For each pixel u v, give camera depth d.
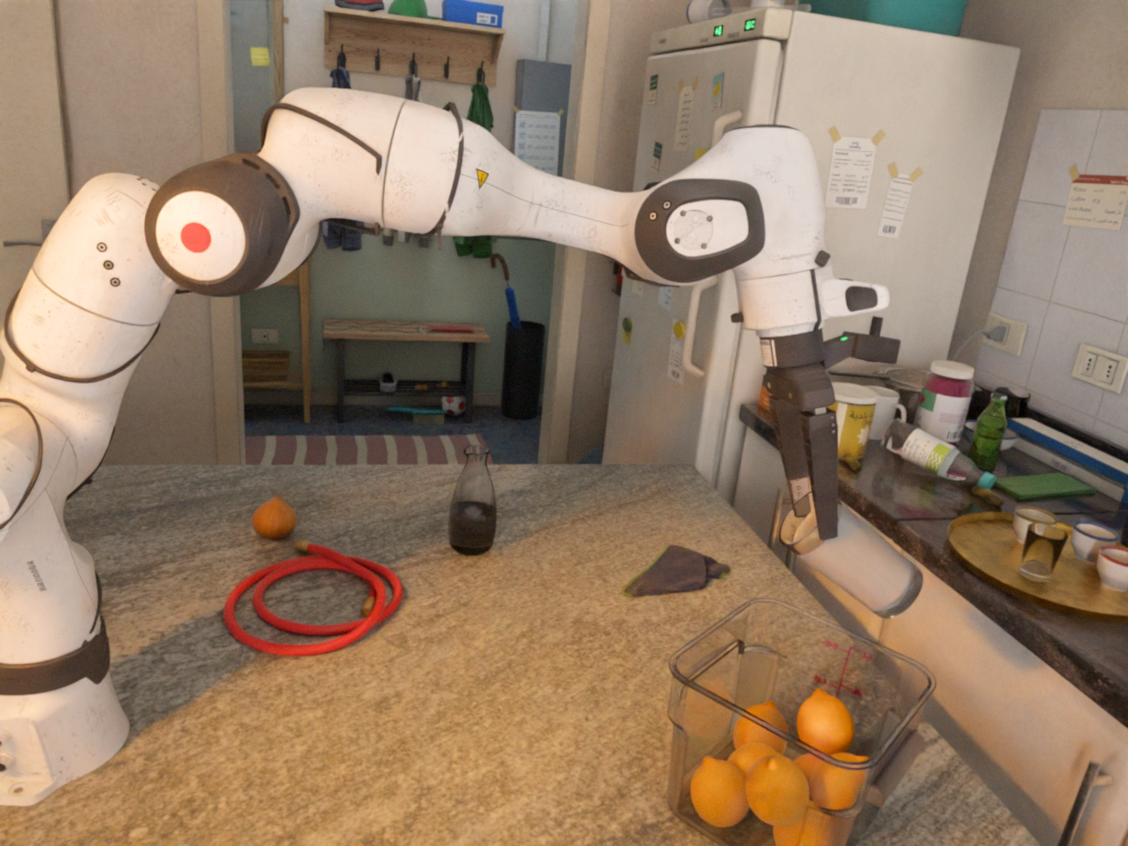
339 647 1.119
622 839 0.868
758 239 0.727
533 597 1.298
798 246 0.741
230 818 0.843
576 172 2.808
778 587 1.402
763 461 1.861
